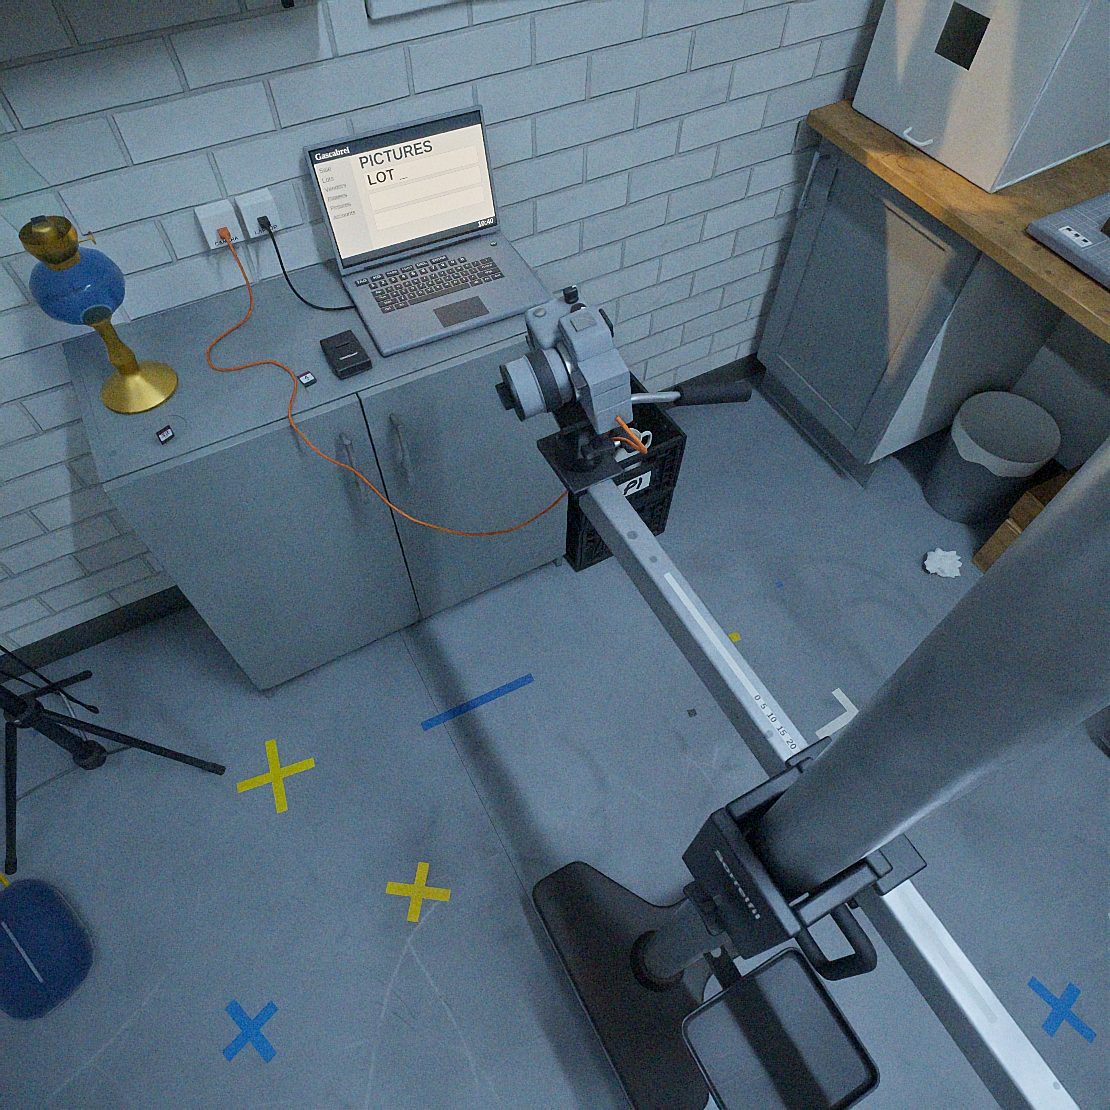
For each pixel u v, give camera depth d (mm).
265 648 1696
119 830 1722
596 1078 1475
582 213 1706
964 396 2114
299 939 1603
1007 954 1599
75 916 1590
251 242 1389
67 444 1513
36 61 1050
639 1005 1435
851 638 2007
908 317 1800
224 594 1491
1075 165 1630
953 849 1715
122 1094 1453
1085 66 1417
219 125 1220
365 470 1423
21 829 1721
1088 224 1461
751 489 2279
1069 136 1572
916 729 381
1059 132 1539
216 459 1233
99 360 1330
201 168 1255
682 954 1106
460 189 1429
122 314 1372
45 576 1735
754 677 802
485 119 1430
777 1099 954
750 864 635
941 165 1625
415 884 1664
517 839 1719
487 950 1595
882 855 640
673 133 1663
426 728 1860
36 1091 1454
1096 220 1468
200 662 1952
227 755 1819
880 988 1563
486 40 1323
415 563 1733
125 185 1219
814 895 625
